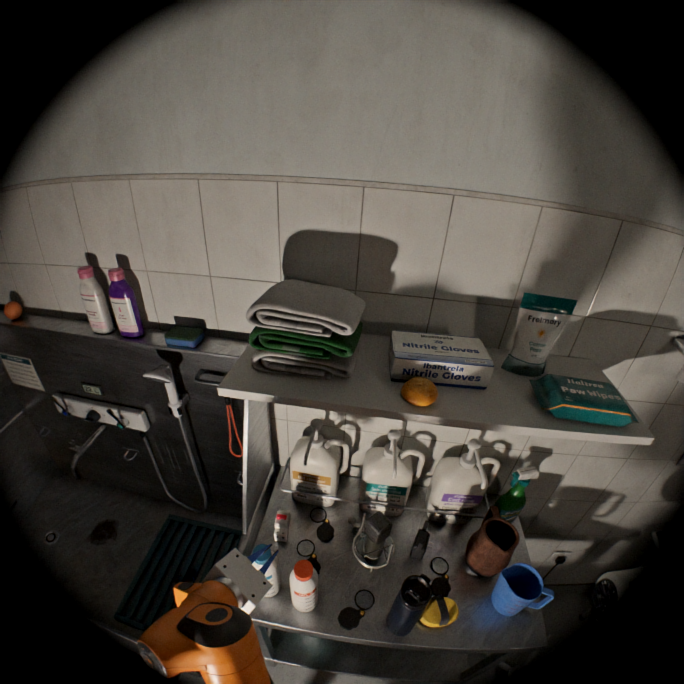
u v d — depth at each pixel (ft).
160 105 2.234
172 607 3.618
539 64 1.812
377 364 2.551
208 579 1.878
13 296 3.364
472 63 1.884
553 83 1.855
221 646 1.239
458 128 2.098
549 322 2.289
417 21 1.801
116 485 4.953
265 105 2.175
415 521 3.534
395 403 2.171
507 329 2.783
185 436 3.661
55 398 3.664
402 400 2.201
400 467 3.233
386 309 2.842
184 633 1.303
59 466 5.026
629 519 3.902
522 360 2.455
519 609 2.554
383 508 3.493
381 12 1.800
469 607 2.764
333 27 1.880
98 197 2.653
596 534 4.125
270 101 2.158
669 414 2.980
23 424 4.351
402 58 1.930
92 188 2.616
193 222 2.674
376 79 2.015
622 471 3.455
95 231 2.823
